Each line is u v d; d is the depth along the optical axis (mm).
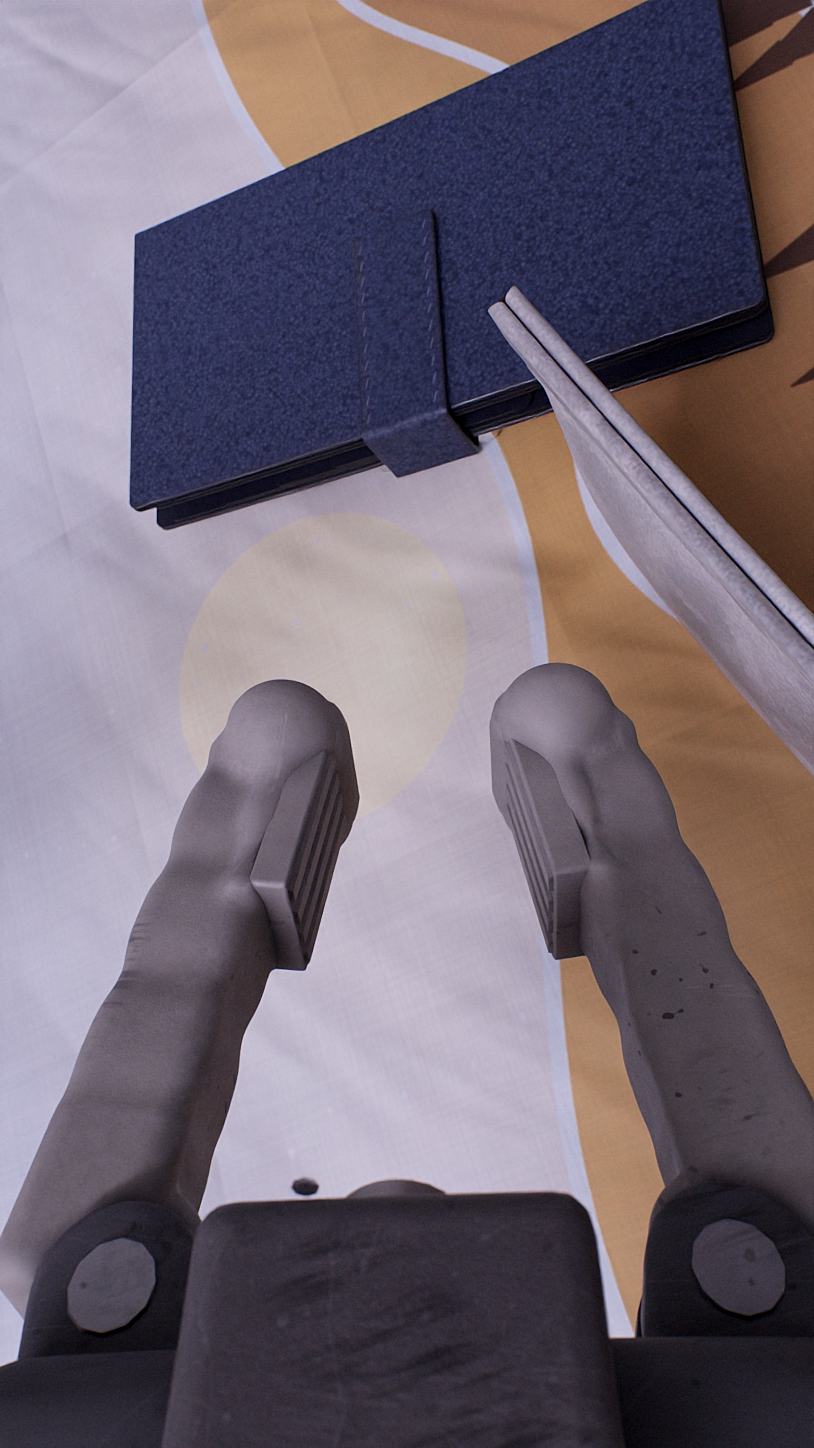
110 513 348
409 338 285
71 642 343
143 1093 136
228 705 313
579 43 289
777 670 184
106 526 347
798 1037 231
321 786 173
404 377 282
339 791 185
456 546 292
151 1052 140
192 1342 82
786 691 186
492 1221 86
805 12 283
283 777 172
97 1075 139
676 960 145
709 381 272
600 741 173
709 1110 129
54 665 344
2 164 406
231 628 318
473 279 284
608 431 178
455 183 295
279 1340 82
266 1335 82
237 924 155
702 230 258
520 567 282
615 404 178
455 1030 263
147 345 330
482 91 300
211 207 334
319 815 172
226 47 369
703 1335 110
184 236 336
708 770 251
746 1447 93
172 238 338
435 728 283
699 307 253
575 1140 246
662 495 171
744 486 262
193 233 334
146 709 325
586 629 271
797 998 233
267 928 163
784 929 237
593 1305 82
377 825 284
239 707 177
